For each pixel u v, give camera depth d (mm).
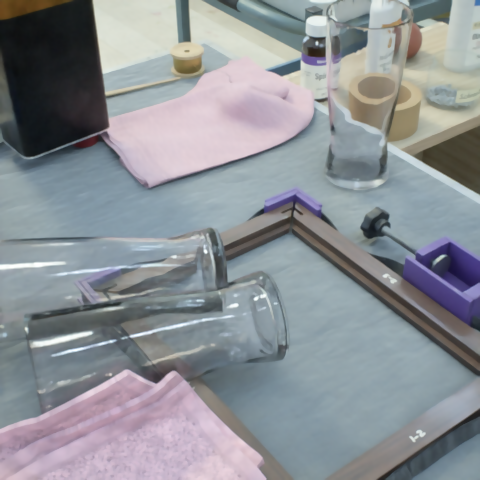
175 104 942
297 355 623
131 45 3305
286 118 894
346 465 532
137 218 775
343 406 581
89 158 867
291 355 623
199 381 584
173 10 3609
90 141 882
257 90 894
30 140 822
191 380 585
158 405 530
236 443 526
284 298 677
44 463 522
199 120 920
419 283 660
